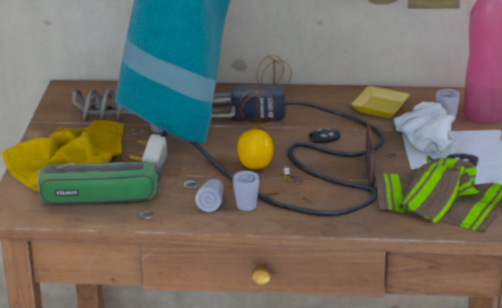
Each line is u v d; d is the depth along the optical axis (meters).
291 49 2.518
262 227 2.088
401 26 2.475
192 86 2.252
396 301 2.781
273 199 2.163
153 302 2.837
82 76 2.585
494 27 2.460
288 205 2.130
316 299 2.797
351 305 2.796
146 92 2.263
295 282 2.128
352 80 2.539
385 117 2.407
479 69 2.504
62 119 2.430
